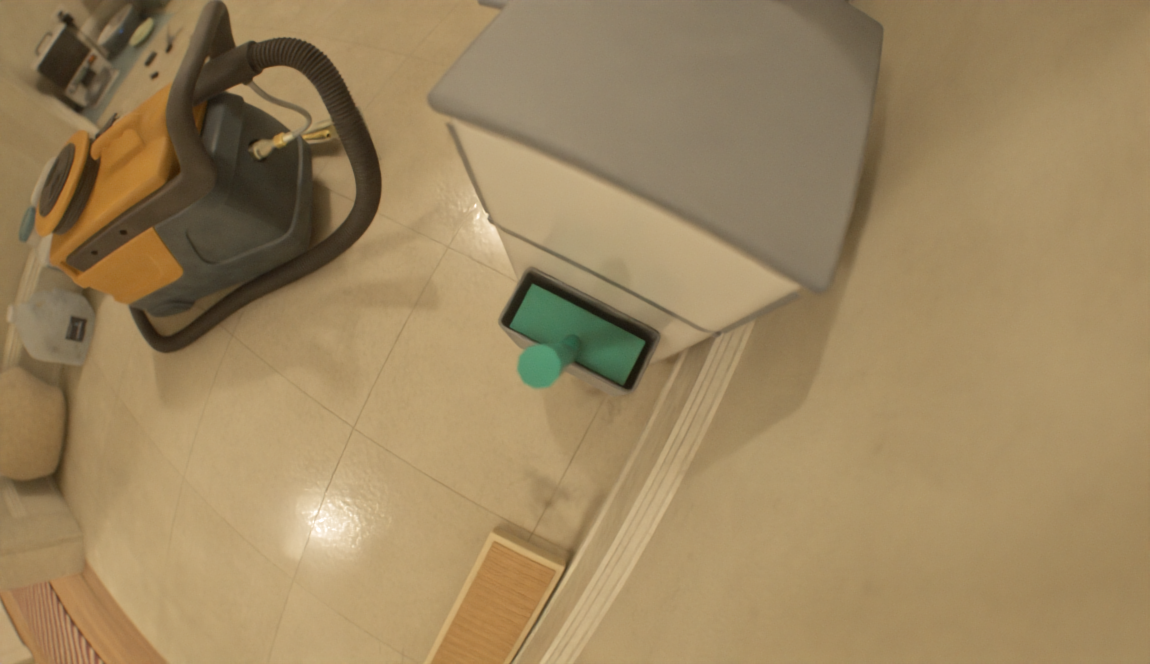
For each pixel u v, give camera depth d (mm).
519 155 204
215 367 617
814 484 193
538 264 385
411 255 645
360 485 598
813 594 147
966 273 137
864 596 118
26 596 472
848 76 192
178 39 741
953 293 143
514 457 608
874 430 166
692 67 189
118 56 753
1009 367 98
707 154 182
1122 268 53
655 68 188
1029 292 96
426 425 612
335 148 671
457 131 212
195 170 326
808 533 176
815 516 178
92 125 689
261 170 461
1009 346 101
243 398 611
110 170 310
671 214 194
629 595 357
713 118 185
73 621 499
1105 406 53
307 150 572
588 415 617
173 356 618
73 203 284
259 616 558
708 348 494
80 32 562
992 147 130
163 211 356
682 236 204
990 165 131
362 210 482
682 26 193
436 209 655
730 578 220
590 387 622
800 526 185
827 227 178
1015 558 66
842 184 182
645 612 301
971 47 152
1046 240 90
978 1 141
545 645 456
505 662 535
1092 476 51
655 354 501
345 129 386
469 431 612
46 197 254
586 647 373
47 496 507
